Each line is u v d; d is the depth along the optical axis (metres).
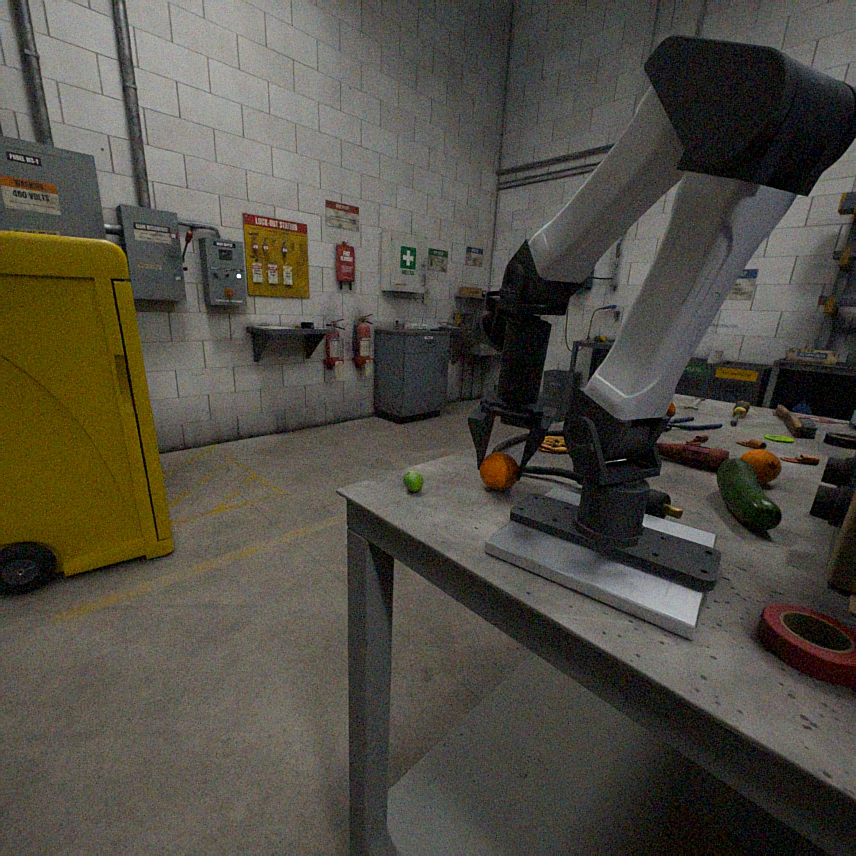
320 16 3.162
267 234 3.246
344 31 3.308
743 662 0.313
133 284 2.631
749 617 0.361
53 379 1.513
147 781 1.007
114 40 2.429
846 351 3.078
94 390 1.592
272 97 3.064
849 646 0.310
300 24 3.080
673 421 1.004
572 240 0.432
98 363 1.579
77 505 1.664
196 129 2.795
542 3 4.214
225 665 1.336
